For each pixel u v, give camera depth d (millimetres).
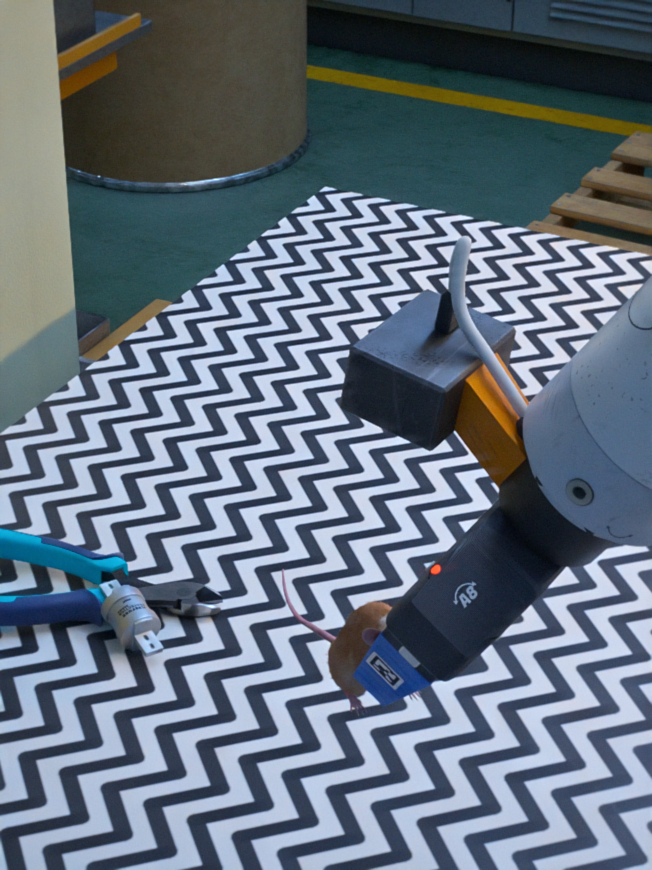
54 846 1054
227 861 1044
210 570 1287
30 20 1536
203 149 3641
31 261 1622
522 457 772
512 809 1082
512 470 778
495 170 3773
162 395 1496
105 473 1395
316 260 1712
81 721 1148
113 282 3329
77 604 1221
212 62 3558
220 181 3682
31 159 1585
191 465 1405
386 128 3967
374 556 1302
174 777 1104
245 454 1419
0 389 1625
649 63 4062
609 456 714
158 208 3606
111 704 1162
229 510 1352
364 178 3736
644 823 1072
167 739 1134
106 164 3669
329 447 1428
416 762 1116
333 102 4098
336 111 4051
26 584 1272
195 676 1186
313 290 1659
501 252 1728
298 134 3810
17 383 1647
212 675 1187
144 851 1051
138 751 1124
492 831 1066
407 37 4301
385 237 1755
